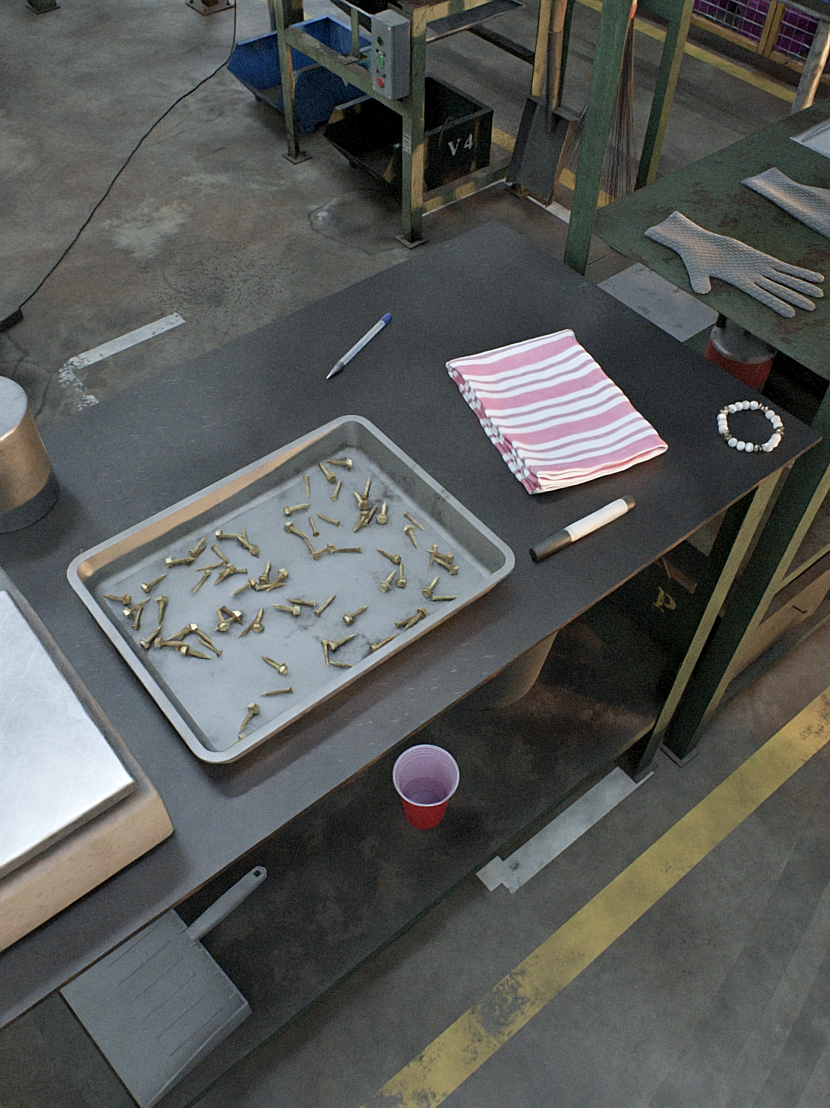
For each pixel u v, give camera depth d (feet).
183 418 3.617
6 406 3.063
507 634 3.030
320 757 2.755
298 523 3.294
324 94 10.181
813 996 4.965
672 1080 4.713
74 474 3.430
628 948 5.102
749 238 4.187
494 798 4.852
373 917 4.474
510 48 8.797
